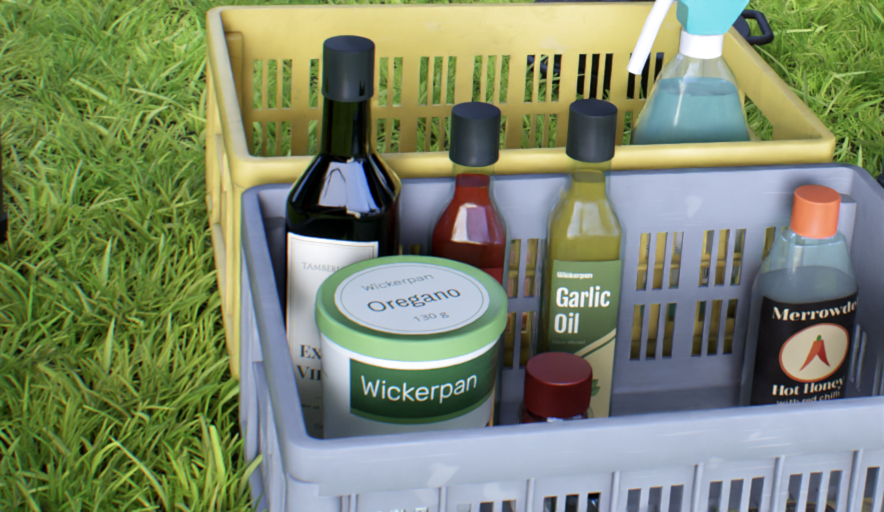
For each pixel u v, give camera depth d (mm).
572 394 1044
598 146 1105
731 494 1140
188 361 1218
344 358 950
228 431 1162
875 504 976
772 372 1179
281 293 1130
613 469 911
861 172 1226
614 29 1510
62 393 1158
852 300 1183
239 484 1121
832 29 2005
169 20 1840
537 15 1486
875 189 1202
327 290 979
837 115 1788
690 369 1252
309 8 1429
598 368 1147
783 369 1178
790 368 1179
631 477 924
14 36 1732
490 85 1740
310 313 1071
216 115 1338
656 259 1269
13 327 1196
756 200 1220
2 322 1276
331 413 973
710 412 923
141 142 1510
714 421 918
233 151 1166
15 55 1707
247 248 1064
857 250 1224
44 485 1080
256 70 1751
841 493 967
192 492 1082
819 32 2001
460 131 1081
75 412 1153
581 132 1102
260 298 992
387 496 887
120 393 1173
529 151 1208
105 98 1614
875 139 1687
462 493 899
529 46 1493
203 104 1608
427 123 1491
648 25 1281
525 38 1490
